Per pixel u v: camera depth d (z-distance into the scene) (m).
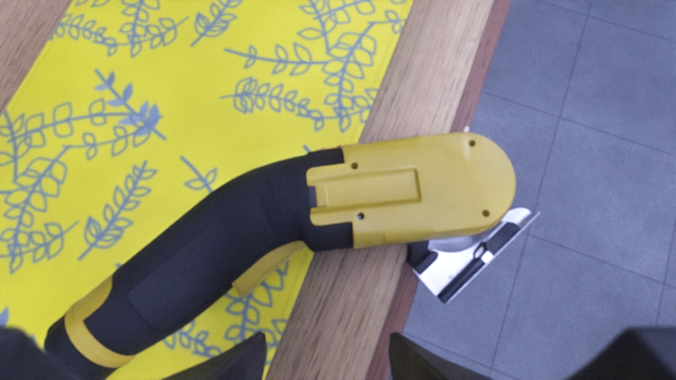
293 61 0.238
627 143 1.108
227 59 0.240
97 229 0.217
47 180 0.224
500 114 1.140
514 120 1.134
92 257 0.213
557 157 1.104
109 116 0.233
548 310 1.009
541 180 1.090
